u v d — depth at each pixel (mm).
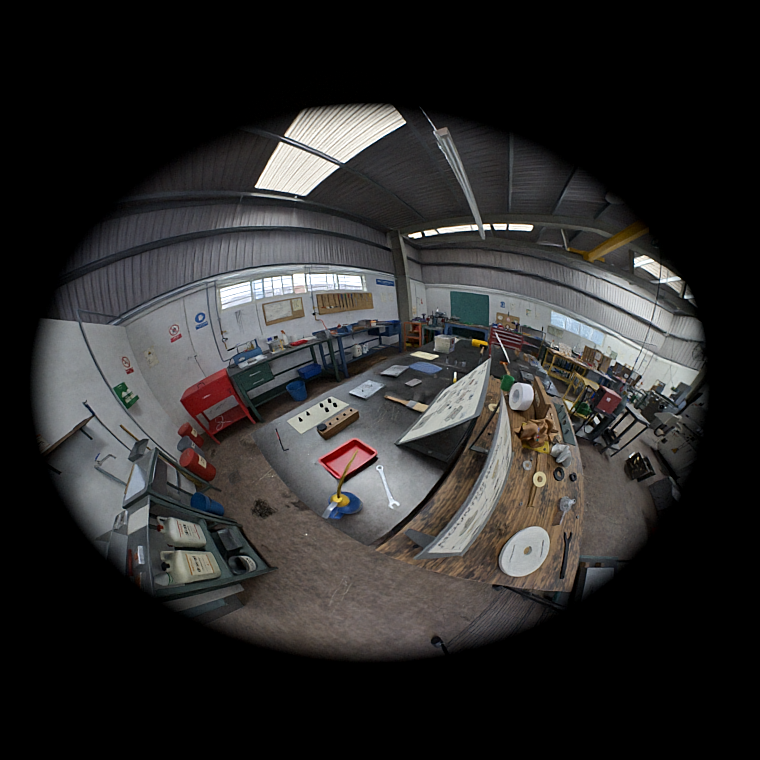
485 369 470
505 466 268
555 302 1743
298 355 2528
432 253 3655
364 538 190
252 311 1609
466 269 3421
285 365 2405
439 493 309
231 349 1463
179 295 535
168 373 817
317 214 1040
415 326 4575
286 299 1905
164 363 728
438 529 189
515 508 152
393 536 192
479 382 419
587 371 925
